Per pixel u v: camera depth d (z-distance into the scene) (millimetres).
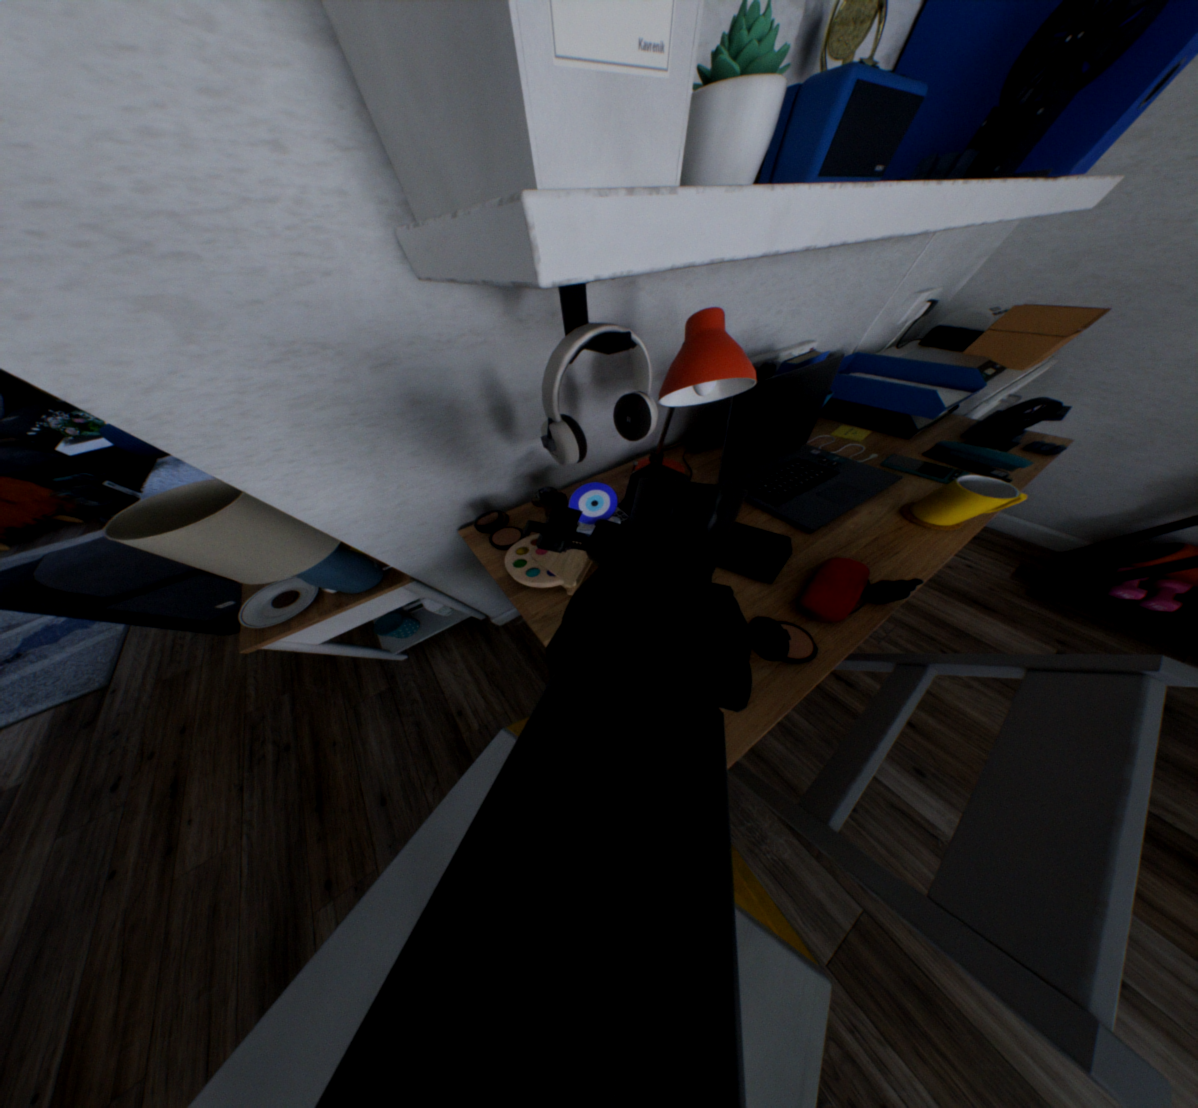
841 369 866
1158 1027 521
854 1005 553
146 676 1099
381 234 256
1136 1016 529
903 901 221
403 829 762
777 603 428
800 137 255
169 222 203
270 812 802
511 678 1010
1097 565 1060
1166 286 770
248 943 648
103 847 773
